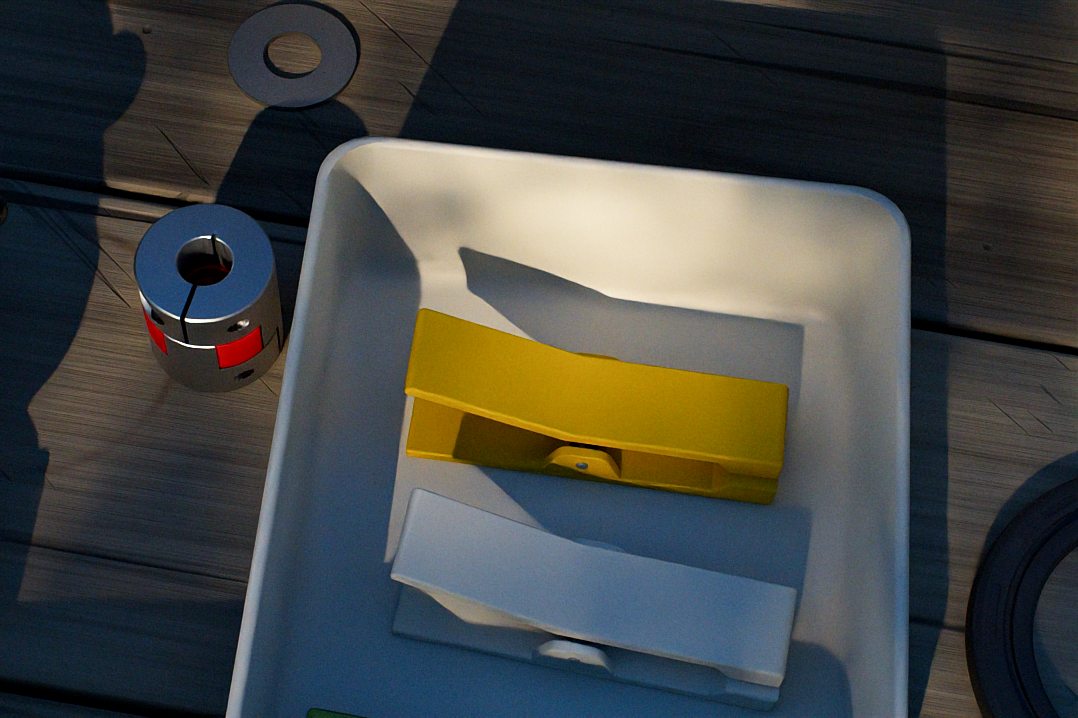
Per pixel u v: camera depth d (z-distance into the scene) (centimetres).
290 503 41.3
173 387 46.1
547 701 42.7
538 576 41.9
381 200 44.8
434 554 41.2
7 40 50.2
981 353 47.6
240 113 49.6
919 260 48.6
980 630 43.6
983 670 43.2
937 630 44.3
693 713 42.7
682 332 46.9
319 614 43.3
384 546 44.1
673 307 47.1
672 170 42.9
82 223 47.9
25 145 48.8
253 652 37.7
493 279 47.1
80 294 47.1
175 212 44.2
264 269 43.7
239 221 44.2
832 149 50.0
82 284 47.2
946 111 50.7
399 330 46.6
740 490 44.4
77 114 49.3
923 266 48.6
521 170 43.2
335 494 44.6
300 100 49.6
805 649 43.5
